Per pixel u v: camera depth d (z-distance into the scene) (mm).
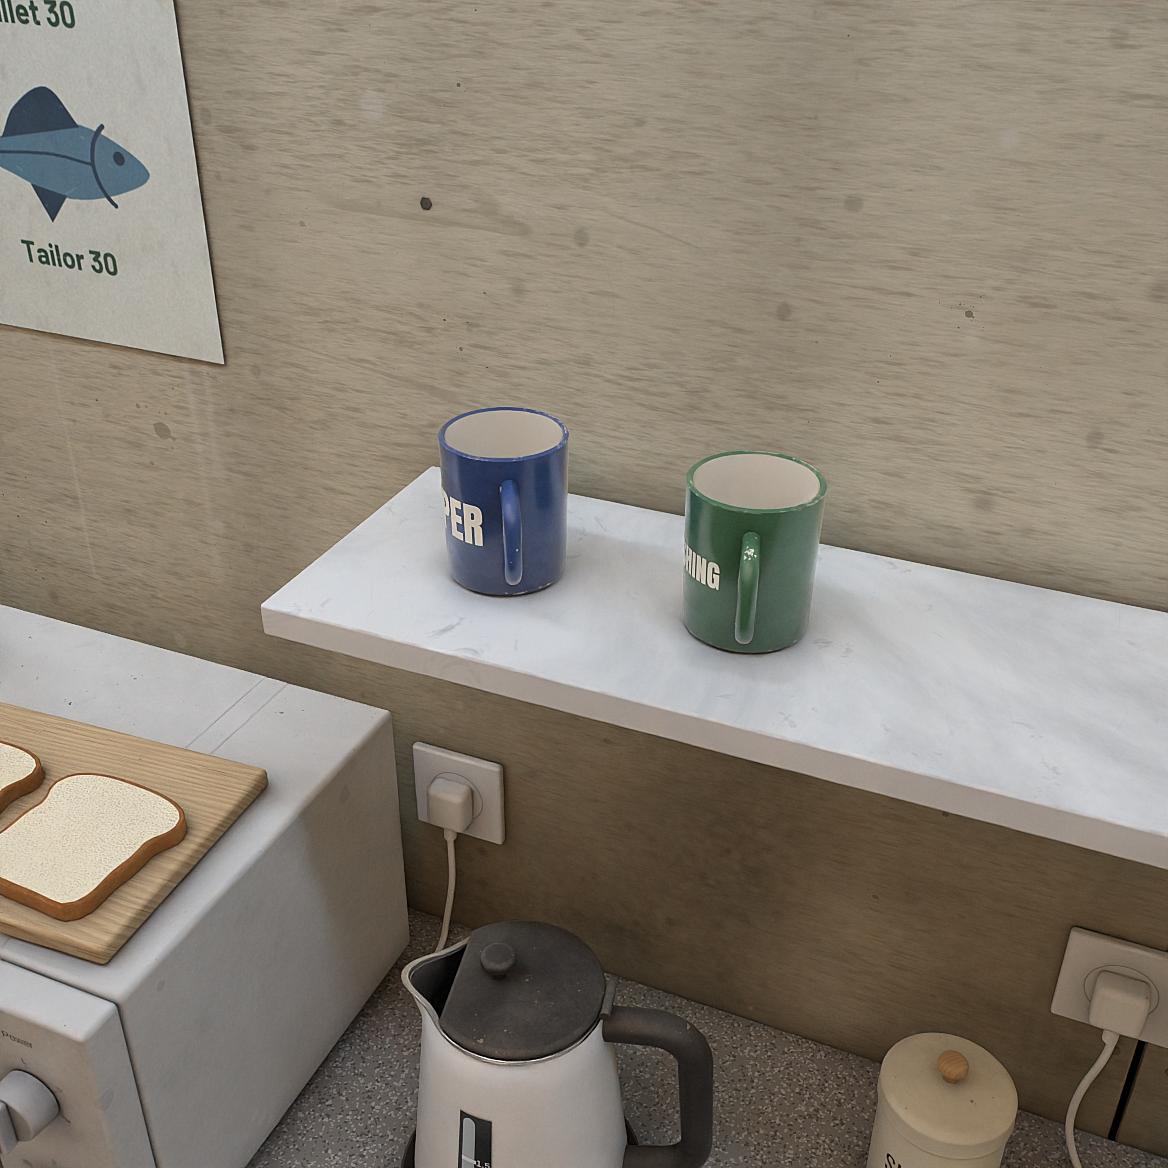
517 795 1123
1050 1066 1029
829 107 759
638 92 799
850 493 868
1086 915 950
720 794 1033
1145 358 755
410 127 870
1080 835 658
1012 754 691
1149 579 815
